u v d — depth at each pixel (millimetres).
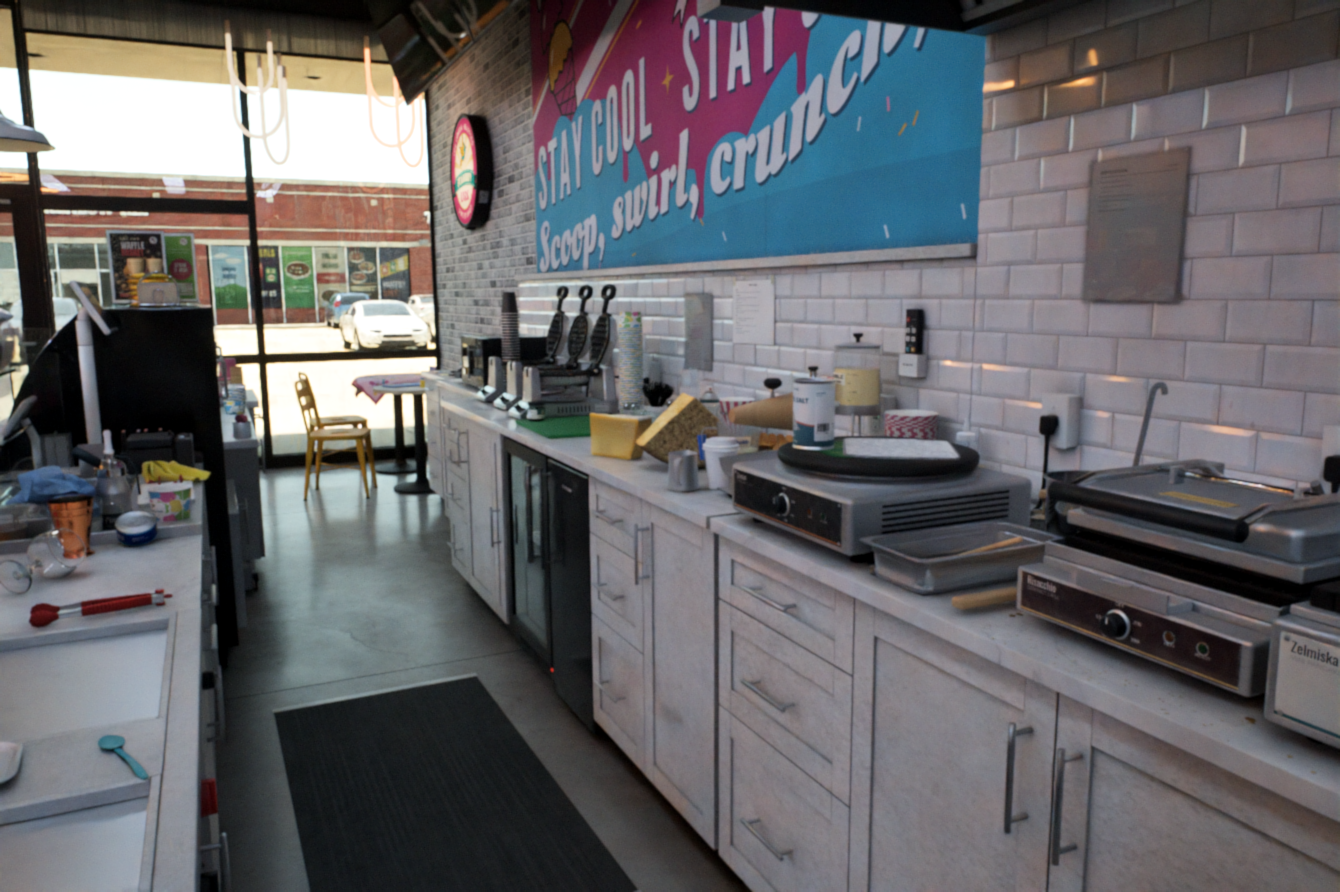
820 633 1796
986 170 2291
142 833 1071
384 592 4608
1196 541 1263
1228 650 1133
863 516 1710
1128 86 1928
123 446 3283
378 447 8338
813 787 1854
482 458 4024
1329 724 995
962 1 2176
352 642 3948
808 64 3115
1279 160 1672
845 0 2078
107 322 3119
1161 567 1307
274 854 2454
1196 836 1120
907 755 1595
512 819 2600
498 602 3929
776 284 3168
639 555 2553
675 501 2288
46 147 3291
